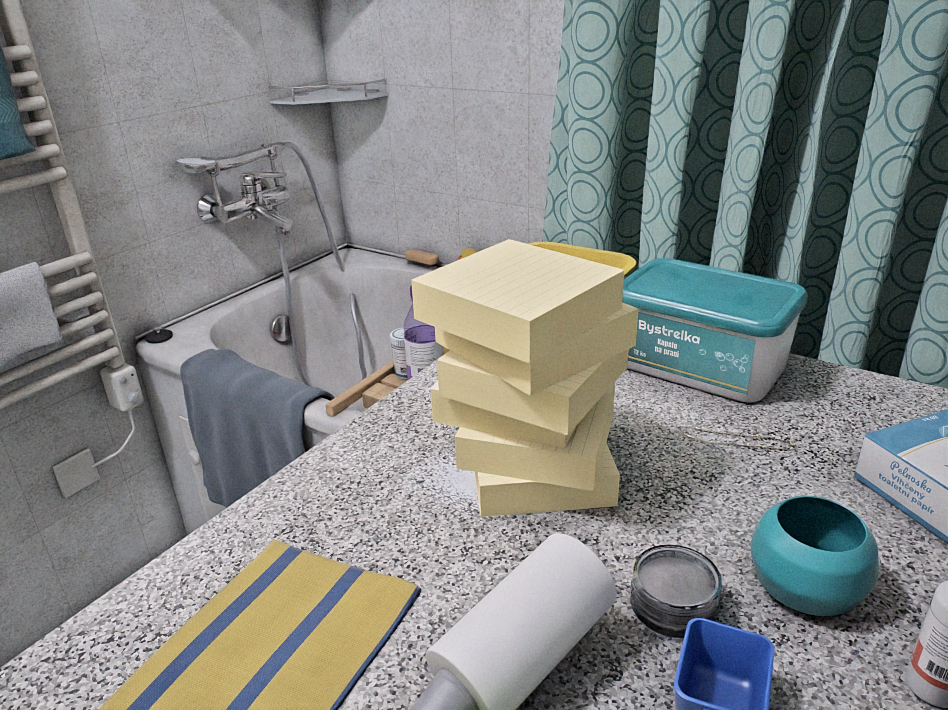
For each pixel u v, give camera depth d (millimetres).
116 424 1613
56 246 1412
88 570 1642
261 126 1747
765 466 581
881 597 460
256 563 500
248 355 1767
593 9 769
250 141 1731
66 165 1319
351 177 1977
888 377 693
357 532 529
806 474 570
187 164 1527
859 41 716
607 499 541
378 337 2008
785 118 819
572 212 890
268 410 1362
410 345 1277
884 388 676
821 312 862
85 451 1556
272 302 1814
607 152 833
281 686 415
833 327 790
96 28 1377
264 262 1855
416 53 1703
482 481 530
